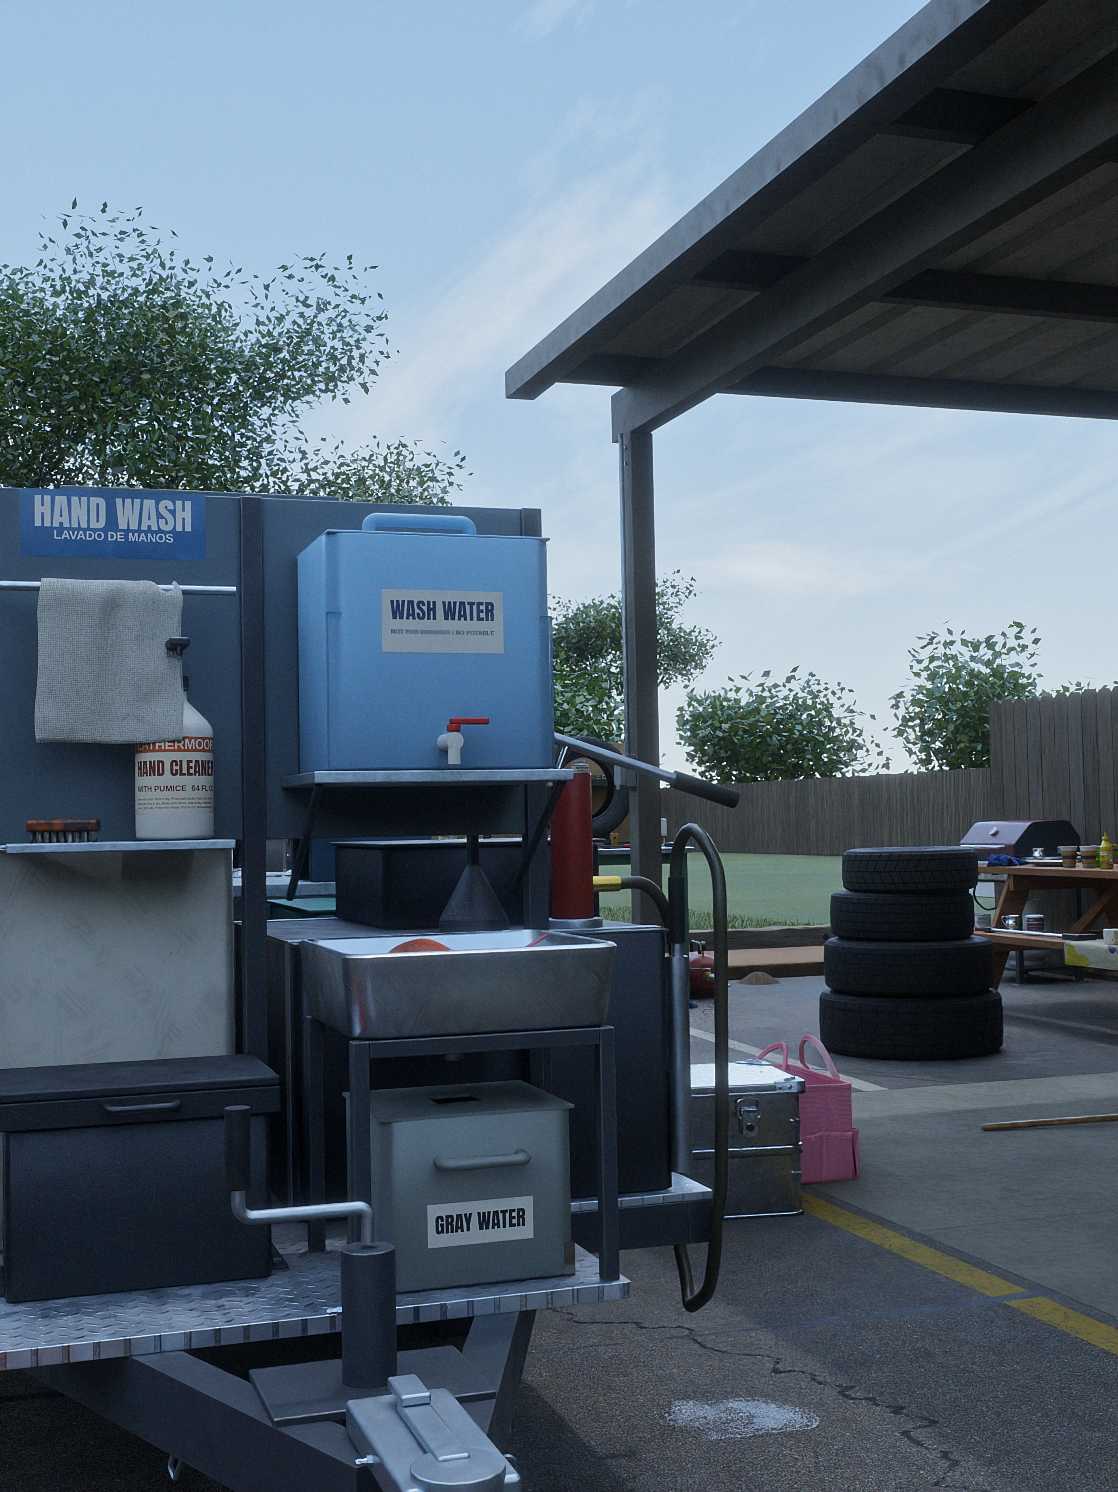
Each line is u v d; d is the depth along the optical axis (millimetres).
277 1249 2227
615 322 5447
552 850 2598
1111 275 5425
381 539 2176
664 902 2644
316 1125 2221
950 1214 4488
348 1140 2178
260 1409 1678
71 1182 2021
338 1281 2066
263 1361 3368
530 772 2213
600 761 9758
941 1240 4218
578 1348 3412
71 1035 2278
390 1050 1974
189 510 2334
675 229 4837
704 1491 2677
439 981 1990
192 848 2189
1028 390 6798
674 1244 2509
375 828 2394
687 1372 3252
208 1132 2074
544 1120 2070
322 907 3334
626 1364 3306
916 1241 4213
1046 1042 7778
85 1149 2028
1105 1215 4445
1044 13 3633
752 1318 3593
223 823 2327
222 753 2332
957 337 6100
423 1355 1812
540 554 2246
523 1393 3151
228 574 2347
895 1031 7273
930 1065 7139
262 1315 1929
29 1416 3078
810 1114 4906
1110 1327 3484
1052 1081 6657
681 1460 2808
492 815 2449
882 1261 4031
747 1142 4495
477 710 2205
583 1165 2497
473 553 2214
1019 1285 3805
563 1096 2492
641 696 6188
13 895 2264
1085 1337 3421
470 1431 1516
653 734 6195
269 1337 1903
